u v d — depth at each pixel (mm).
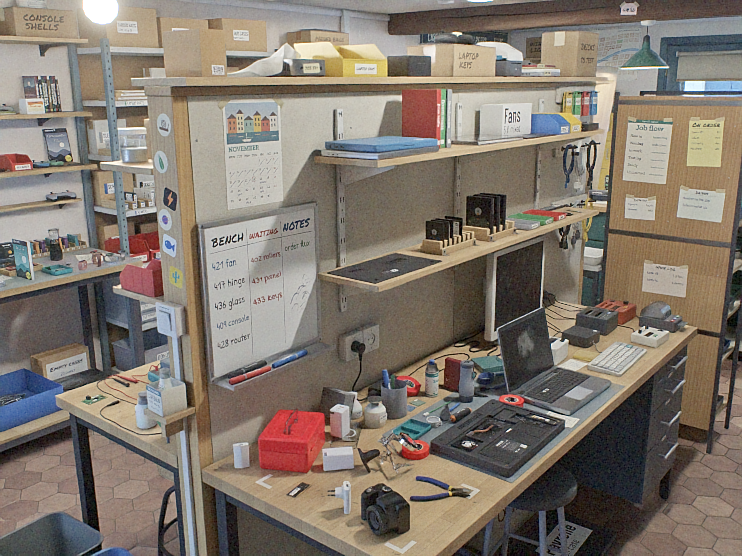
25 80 3840
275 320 2086
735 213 3322
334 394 2220
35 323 4139
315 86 2076
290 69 1956
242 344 2000
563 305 3363
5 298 3384
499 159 2963
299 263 2126
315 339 2229
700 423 3625
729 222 3349
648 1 4791
